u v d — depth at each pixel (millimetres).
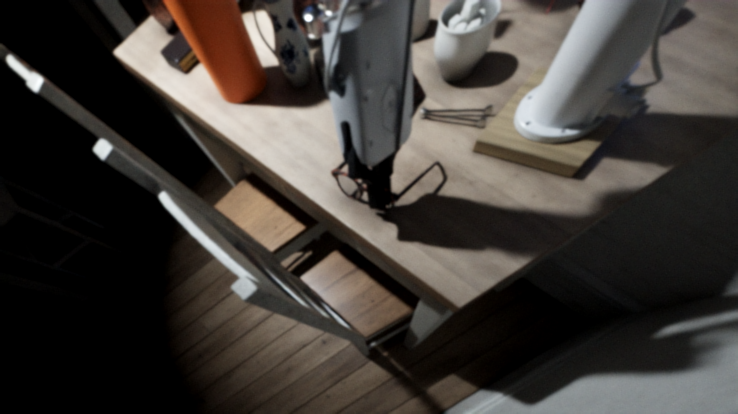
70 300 1439
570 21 316
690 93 284
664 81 290
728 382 350
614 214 606
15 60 342
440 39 298
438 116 331
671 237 565
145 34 457
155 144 1421
